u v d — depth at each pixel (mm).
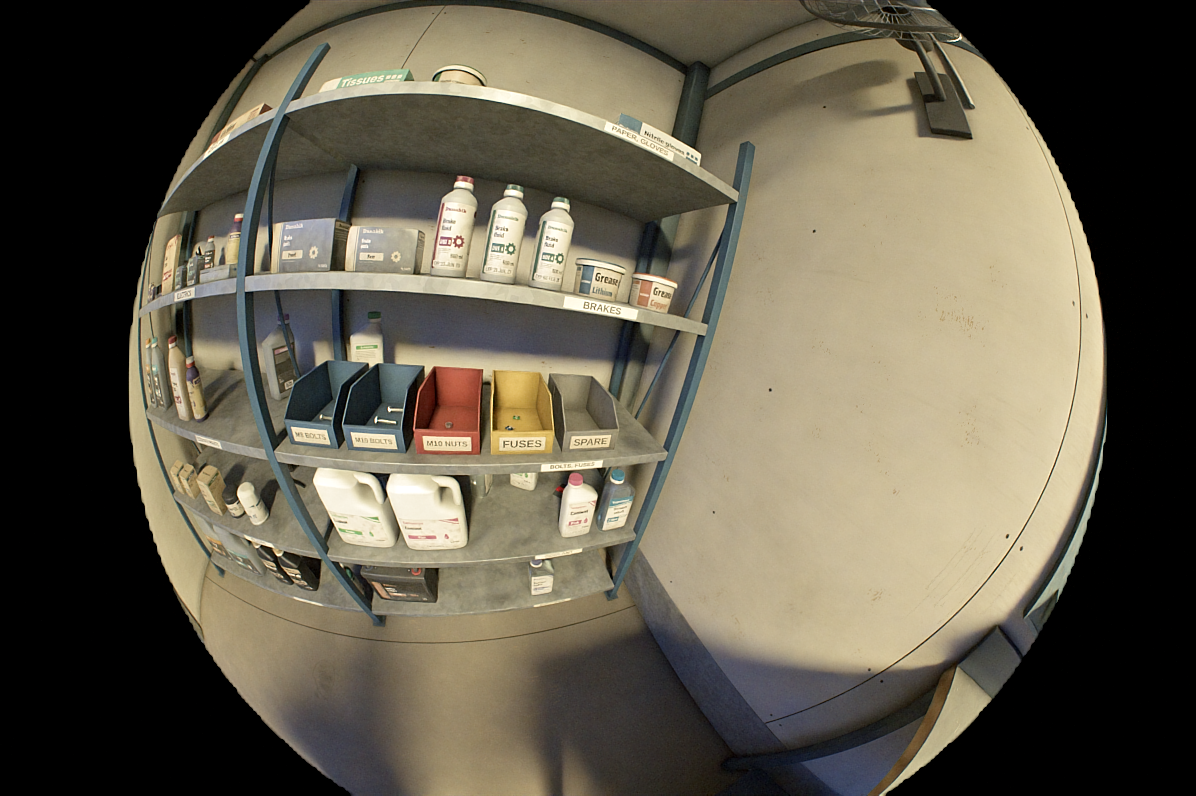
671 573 795
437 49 309
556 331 914
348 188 404
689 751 335
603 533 807
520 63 460
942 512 200
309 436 326
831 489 400
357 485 438
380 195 491
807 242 455
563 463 578
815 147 381
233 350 325
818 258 437
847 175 336
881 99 186
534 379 747
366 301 593
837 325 412
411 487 488
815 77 296
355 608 457
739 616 521
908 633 162
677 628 715
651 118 713
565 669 633
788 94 388
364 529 452
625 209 765
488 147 415
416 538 525
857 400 375
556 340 926
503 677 540
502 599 762
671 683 619
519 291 407
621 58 554
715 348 714
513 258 421
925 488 239
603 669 658
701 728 425
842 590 322
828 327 430
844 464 385
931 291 240
